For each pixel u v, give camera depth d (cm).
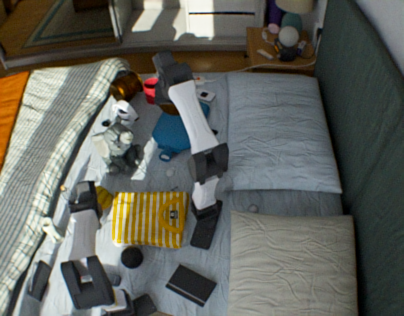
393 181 89.5
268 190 132.1
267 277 99.7
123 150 133.4
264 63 182.6
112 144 126.0
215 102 161.1
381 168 98.5
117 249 120.4
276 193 131.2
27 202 123.2
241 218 116.5
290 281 97.4
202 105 153.3
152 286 112.2
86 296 70.7
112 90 157.9
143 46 272.1
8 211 123.1
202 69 263.2
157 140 143.8
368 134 107.8
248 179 125.8
